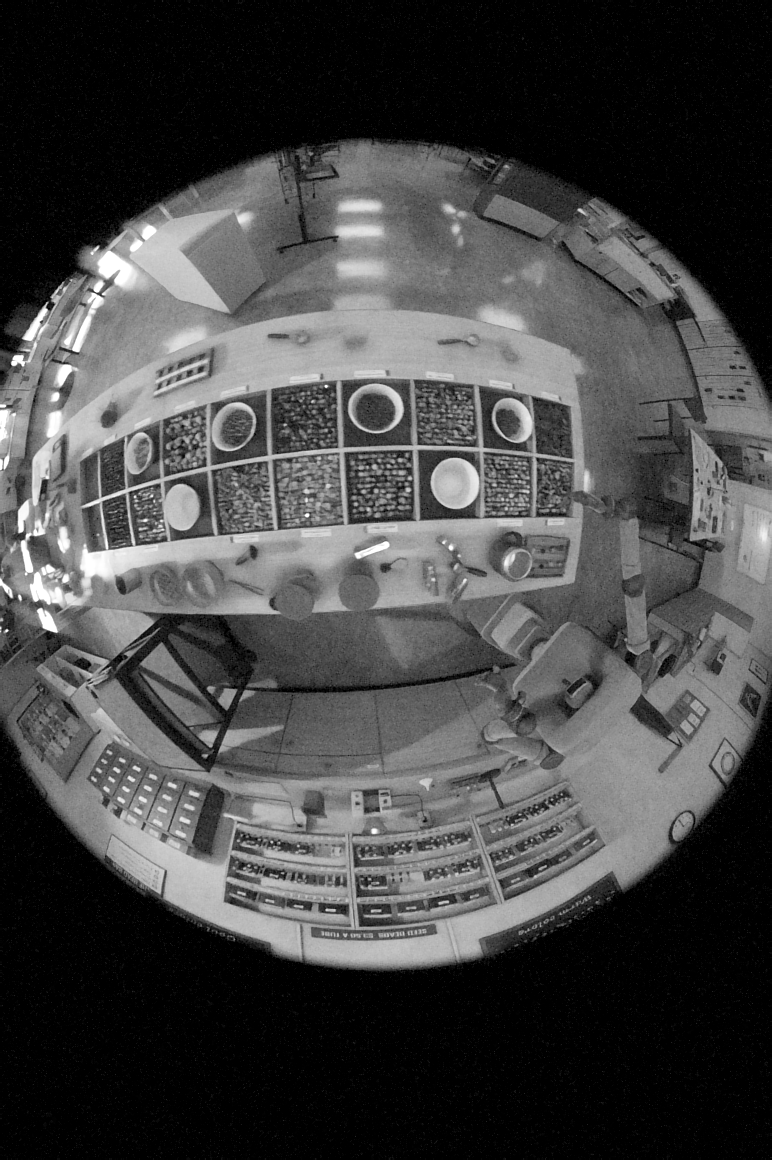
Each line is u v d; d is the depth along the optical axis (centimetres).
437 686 179.8
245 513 67.0
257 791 105.3
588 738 57.4
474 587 77.8
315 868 61.3
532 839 64.8
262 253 91.2
